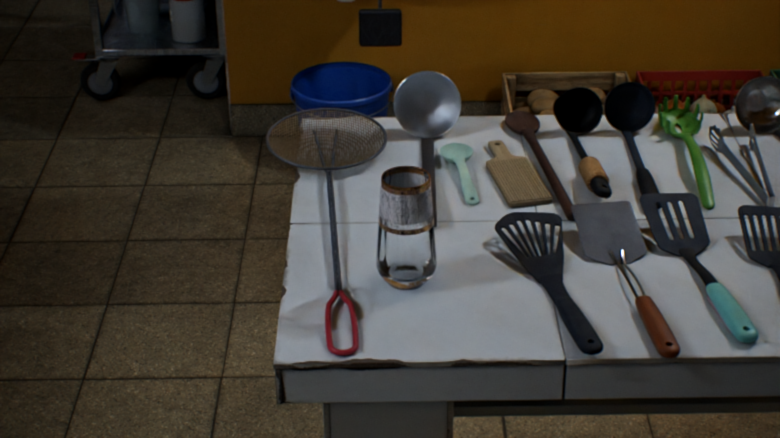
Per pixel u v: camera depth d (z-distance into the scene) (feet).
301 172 6.812
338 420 5.606
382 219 5.714
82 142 13.337
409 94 7.171
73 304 10.841
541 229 6.163
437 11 12.857
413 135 7.160
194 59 15.096
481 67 13.133
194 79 14.049
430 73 7.087
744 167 6.648
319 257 6.105
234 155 13.066
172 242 11.658
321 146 7.059
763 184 6.660
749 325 5.511
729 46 13.057
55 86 14.501
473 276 5.954
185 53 13.827
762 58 13.119
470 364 5.419
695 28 12.966
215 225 11.905
